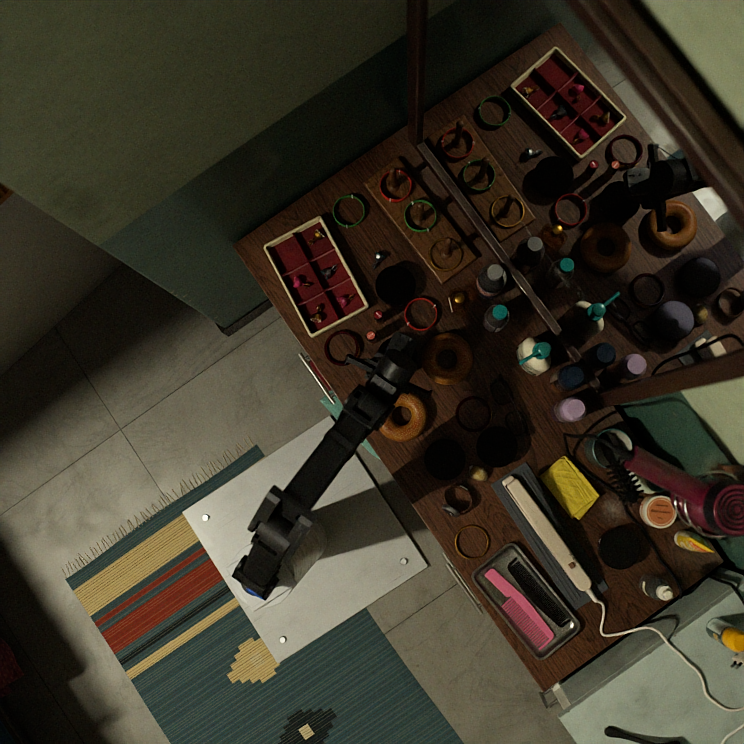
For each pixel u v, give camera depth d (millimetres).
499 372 1841
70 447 2611
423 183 1885
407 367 1584
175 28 1056
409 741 2488
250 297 2394
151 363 2624
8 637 2566
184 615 2547
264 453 2586
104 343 2636
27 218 2028
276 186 1765
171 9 1016
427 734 2487
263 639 2519
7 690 2379
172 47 1090
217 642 2536
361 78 1546
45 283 2369
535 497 1811
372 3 1317
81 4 906
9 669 2382
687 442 1562
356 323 1862
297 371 2604
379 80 1605
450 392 1841
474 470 1802
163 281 1844
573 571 1754
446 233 1857
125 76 1081
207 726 2514
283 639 2507
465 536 1812
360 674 2511
